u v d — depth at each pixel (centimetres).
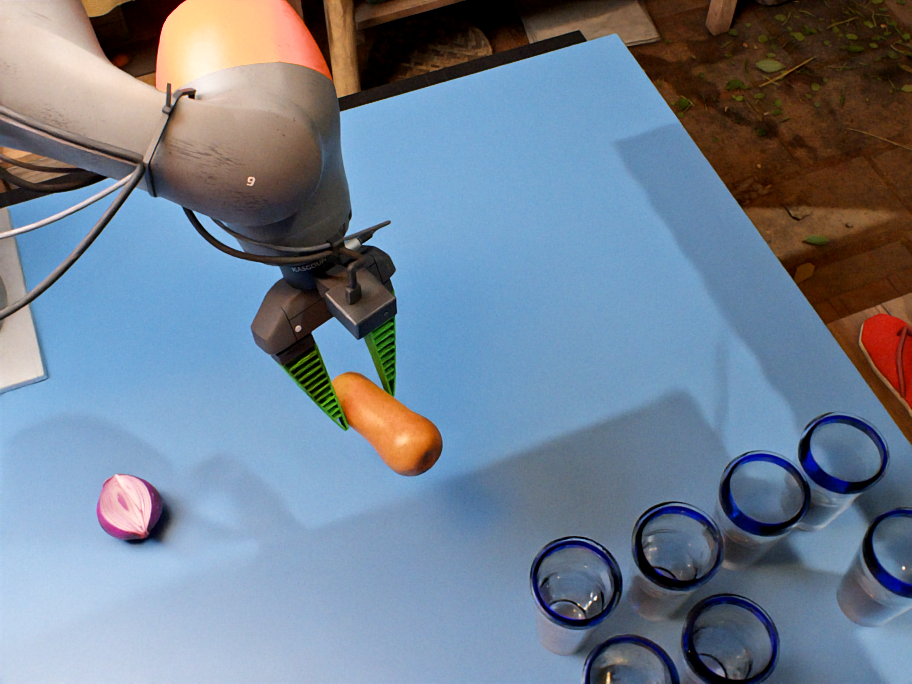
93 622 115.5
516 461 126.3
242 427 128.7
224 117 70.5
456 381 132.3
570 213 147.1
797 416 129.8
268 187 73.7
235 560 119.4
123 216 146.5
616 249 143.7
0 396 130.9
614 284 140.5
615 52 164.8
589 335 136.1
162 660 113.3
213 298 139.1
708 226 146.0
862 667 113.2
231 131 70.8
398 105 158.4
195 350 134.7
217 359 133.9
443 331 136.4
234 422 129.0
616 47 165.4
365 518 122.3
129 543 120.5
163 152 70.8
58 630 115.0
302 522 122.0
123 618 115.8
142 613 116.1
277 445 127.3
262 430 128.4
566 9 280.6
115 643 114.3
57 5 69.8
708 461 126.4
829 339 135.9
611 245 144.1
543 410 130.1
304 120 73.1
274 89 73.0
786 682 112.3
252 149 71.6
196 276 141.0
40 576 118.3
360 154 153.0
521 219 146.5
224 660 113.3
